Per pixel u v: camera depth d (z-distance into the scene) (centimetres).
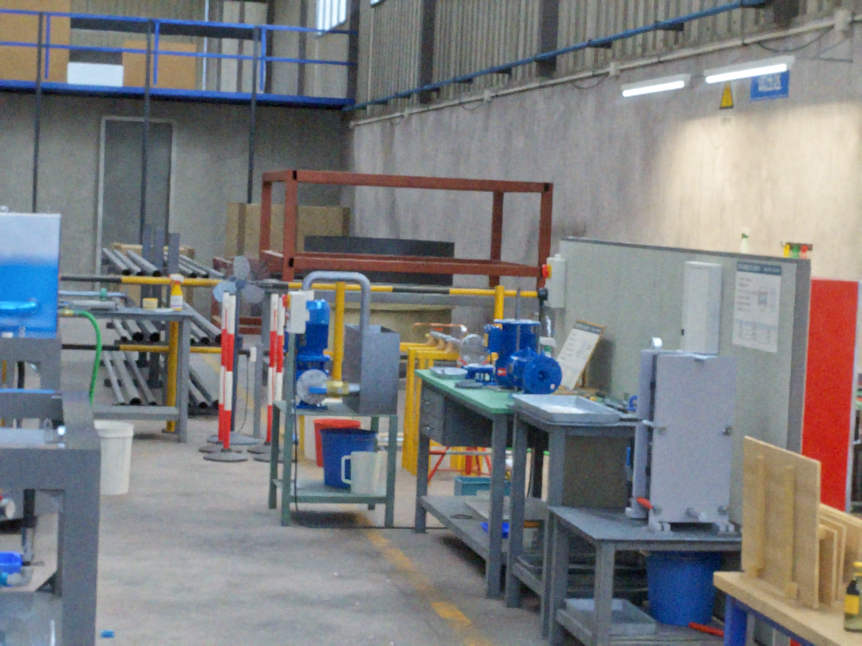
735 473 674.3
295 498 899.6
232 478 1050.2
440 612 726.4
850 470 643.0
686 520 641.1
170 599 727.4
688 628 653.1
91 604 487.2
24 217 878.9
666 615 657.9
